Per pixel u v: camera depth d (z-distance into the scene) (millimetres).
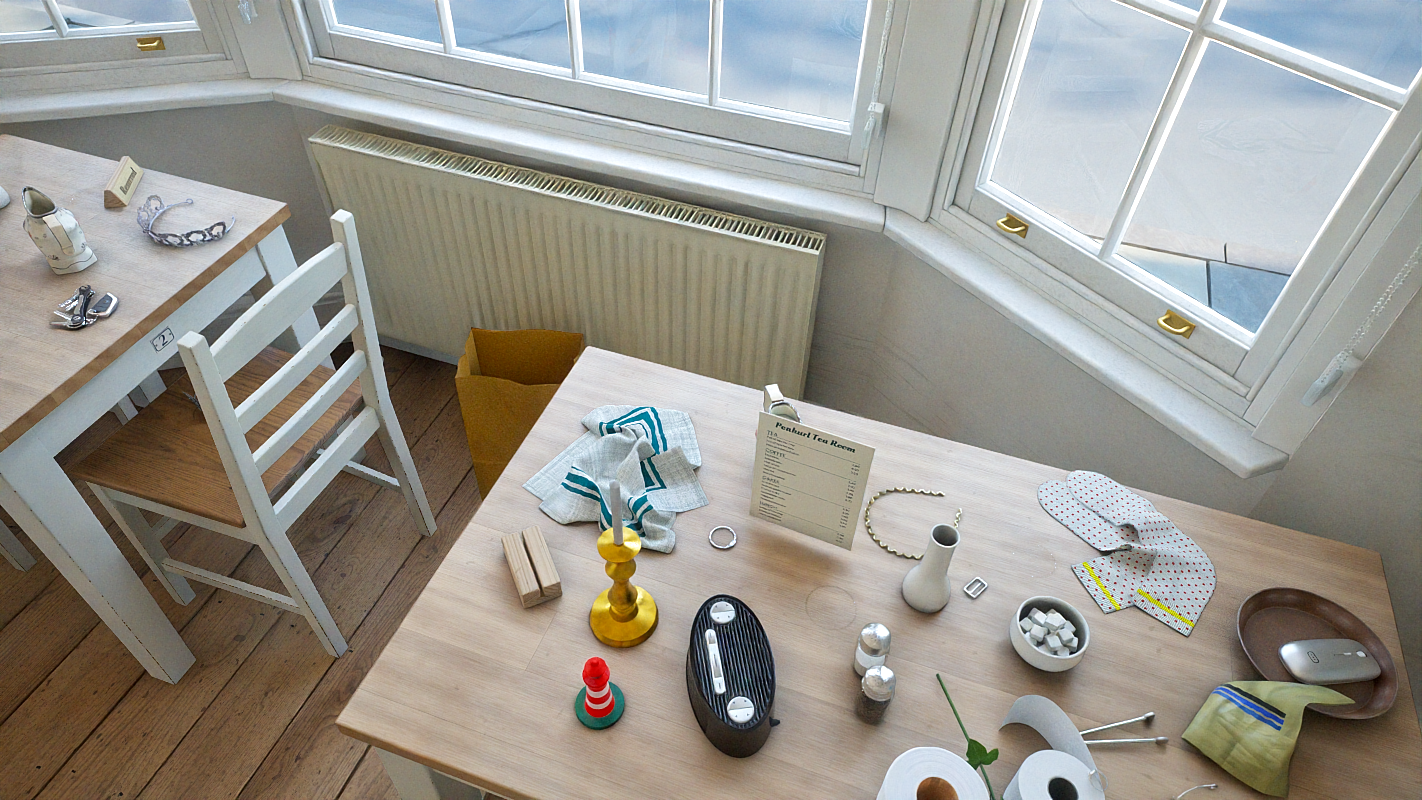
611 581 1191
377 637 1954
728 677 1038
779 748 1040
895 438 1385
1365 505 1338
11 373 1435
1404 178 1069
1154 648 1144
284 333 1939
